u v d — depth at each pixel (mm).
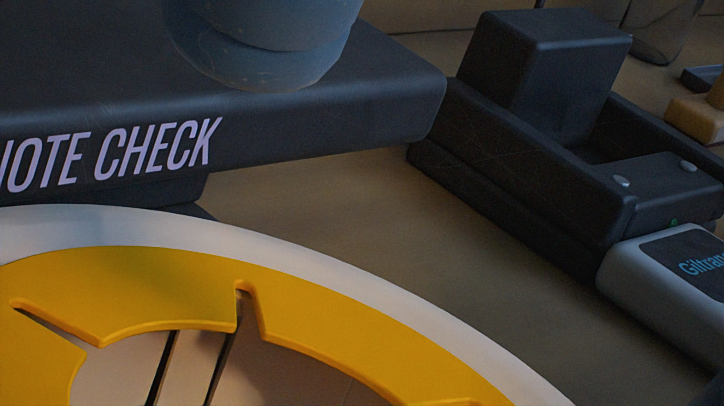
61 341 203
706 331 597
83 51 392
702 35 1051
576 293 623
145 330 215
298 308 233
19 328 203
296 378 240
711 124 830
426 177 671
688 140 707
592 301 621
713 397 89
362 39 475
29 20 397
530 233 641
